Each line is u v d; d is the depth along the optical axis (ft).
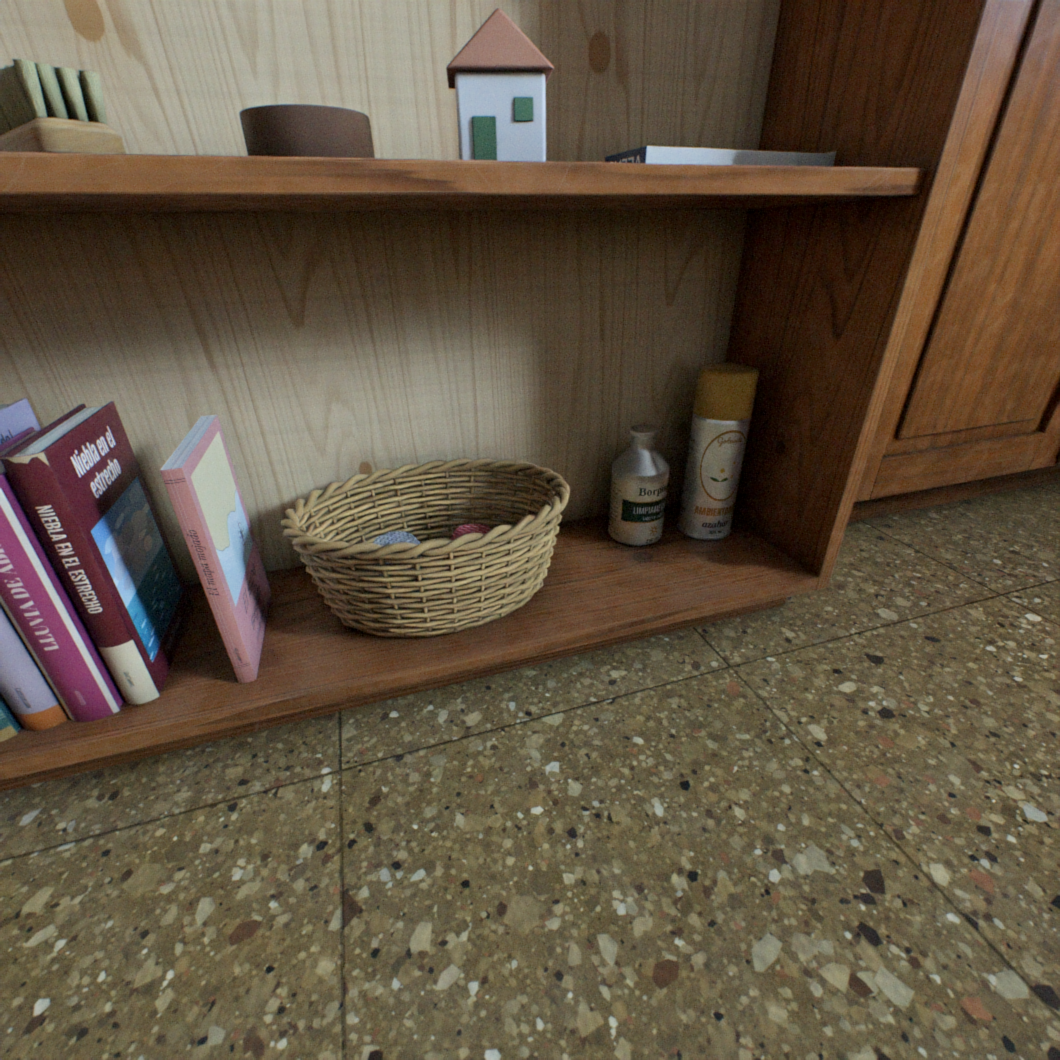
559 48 1.554
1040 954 1.116
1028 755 1.537
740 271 2.029
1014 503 2.946
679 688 1.789
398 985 1.090
